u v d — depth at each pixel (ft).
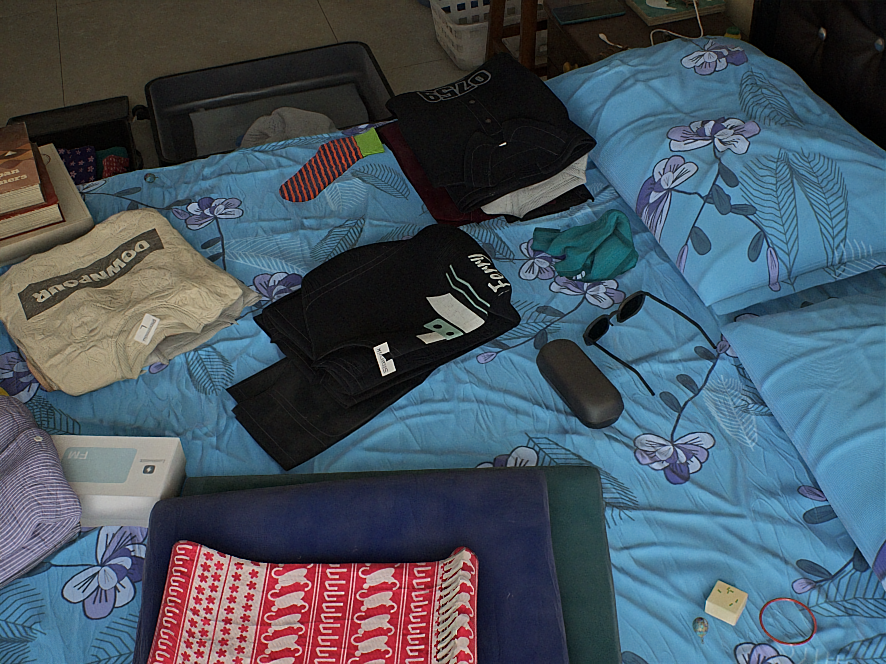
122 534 4.758
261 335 5.649
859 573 4.424
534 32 9.491
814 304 5.256
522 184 6.265
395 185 6.599
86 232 6.323
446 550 4.334
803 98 6.259
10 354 5.660
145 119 10.520
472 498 4.459
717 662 4.178
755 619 4.309
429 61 11.055
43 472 4.516
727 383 5.256
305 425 5.104
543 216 6.298
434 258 5.646
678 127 6.071
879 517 4.305
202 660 3.939
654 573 4.470
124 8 12.304
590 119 6.521
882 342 4.787
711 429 5.047
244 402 5.196
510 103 6.603
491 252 6.081
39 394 5.434
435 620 4.045
